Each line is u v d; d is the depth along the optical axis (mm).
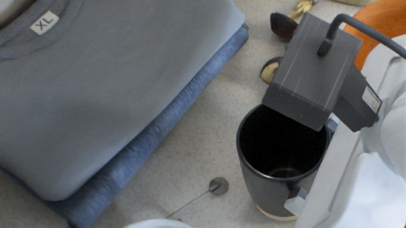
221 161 846
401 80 685
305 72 624
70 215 770
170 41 833
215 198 829
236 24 841
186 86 829
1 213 818
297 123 777
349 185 630
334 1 930
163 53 828
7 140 778
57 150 772
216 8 839
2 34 842
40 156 770
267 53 901
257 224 818
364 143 658
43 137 781
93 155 772
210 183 833
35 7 857
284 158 829
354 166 638
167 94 809
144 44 834
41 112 796
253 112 751
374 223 632
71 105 803
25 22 849
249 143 774
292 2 929
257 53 900
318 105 617
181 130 860
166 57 825
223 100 875
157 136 815
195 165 843
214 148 852
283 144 811
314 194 683
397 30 889
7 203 823
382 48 743
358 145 682
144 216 819
